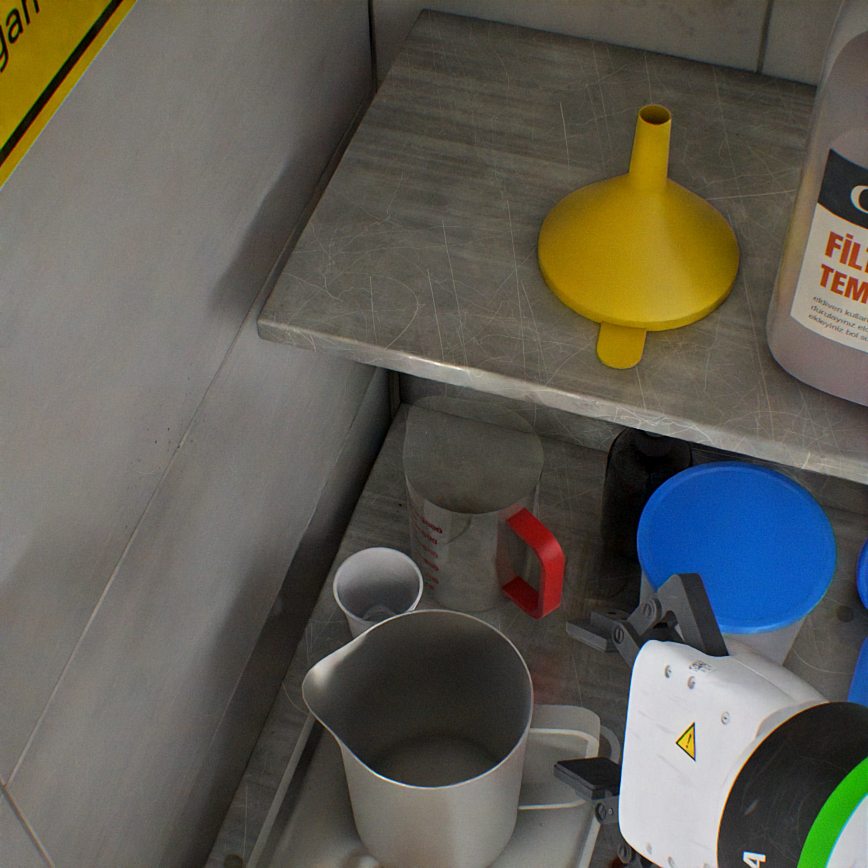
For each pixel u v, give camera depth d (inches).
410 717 45.16
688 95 39.03
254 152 36.34
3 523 28.17
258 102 35.75
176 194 32.40
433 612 40.84
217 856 44.38
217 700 44.10
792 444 32.09
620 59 39.96
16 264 26.26
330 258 35.62
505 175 37.24
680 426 32.67
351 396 50.66
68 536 31.22
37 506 29.45
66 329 28.84
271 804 45.39
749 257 35.43
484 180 37.14
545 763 45.89
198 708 42.52
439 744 46.23
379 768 45.77
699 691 24.99
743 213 36.33
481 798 39.15
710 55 39.83
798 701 23.99
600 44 40.36
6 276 26.02
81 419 30.50
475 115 38.63
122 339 31.53
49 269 27.54
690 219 33.91
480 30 40.80
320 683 39.88
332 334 34.18
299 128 39.06
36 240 26.76
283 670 50.59
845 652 48.14
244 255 37.45
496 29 40.82
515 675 40.75
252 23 34.09
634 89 39.19
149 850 41.12
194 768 43.44
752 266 35.26
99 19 26.50
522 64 39.87
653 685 26.21
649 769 26.14
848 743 21.65
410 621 41.06
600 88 39.23
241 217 36.59
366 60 43.17
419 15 41.29
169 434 35.47
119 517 33.68
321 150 41.27
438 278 35.16
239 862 44.26
